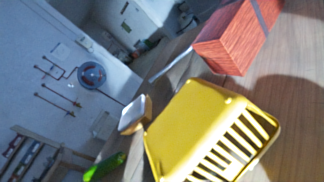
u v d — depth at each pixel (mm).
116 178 340
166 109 211
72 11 3656
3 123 1328
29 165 1446
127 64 6631
